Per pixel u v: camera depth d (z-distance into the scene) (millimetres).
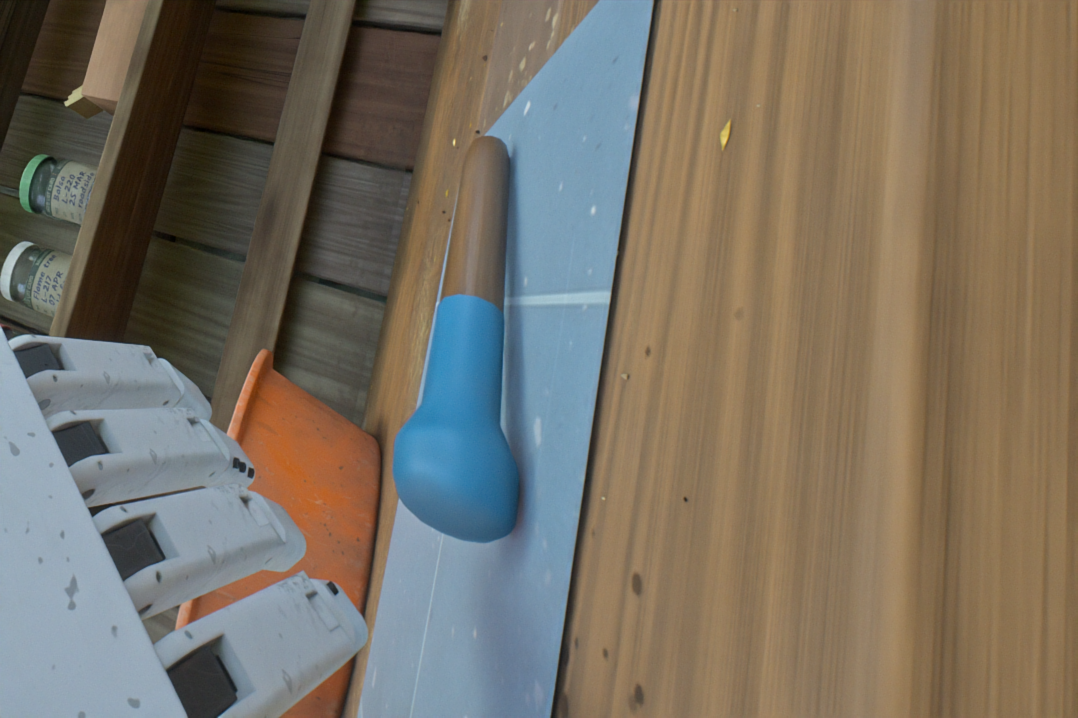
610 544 105
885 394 62
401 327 502
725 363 86
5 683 73
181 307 840
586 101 161
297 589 117
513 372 172
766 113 89
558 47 209
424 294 407
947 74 65
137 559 101
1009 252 60
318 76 814
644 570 94
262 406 440
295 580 120
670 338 101
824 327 70
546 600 120
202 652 92
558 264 155
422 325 385
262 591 112
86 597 84
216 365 803
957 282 61
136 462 120
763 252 83
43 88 1022
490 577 154
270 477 399
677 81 118
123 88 707
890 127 67
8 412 105
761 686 68
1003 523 56
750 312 83
